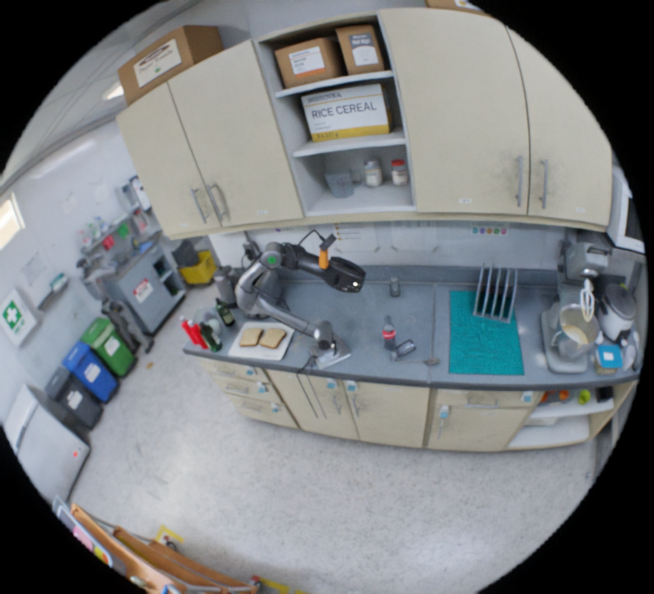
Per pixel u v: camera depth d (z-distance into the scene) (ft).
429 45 1.860
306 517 4.962
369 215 3.440
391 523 4.479
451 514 4.239
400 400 4.167
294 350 4.536
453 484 4.720
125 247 10.541
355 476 5.466
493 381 3.246
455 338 3.928
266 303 3.771
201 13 2.705
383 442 5.400
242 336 4.926
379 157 3.825
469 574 2.970
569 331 2.996
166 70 2.730
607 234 2.323
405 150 3.631
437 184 2.847
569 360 2.869
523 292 4.174
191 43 2.510
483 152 2.421
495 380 3.246
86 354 7.809
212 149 3.357
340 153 3.963
